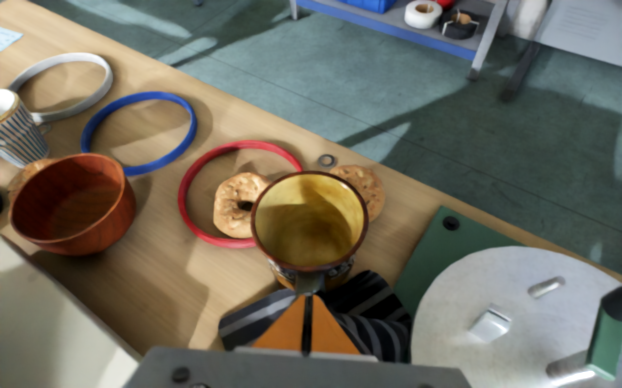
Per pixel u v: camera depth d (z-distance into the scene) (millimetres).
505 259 334
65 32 702
